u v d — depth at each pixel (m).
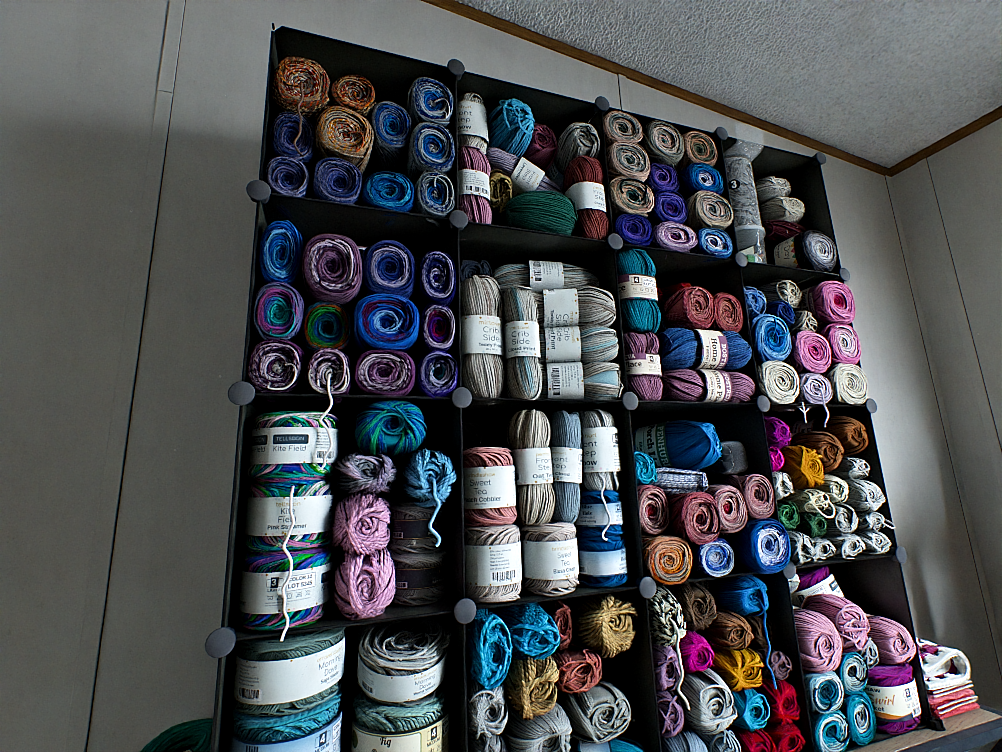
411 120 0.833
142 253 0.966
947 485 1.609
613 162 0.926
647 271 0.900
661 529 0.809
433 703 0.653
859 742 0.833
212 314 0.988
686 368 0.922
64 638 0.807
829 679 0.838
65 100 0.985
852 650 0.876
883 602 0.983
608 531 0.780
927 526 1.536
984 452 1.581
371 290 0.731
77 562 0.833
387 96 0.920
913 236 1.802
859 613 0.882
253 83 1.123
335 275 0.716
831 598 0.917
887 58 1.434
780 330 0.977
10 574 0.802
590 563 0.769
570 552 0.742
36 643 0.794
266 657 0.592
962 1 1.267
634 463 0.809
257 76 1.130
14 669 0.779
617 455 0.818
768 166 1.177
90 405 0.888
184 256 0.995
